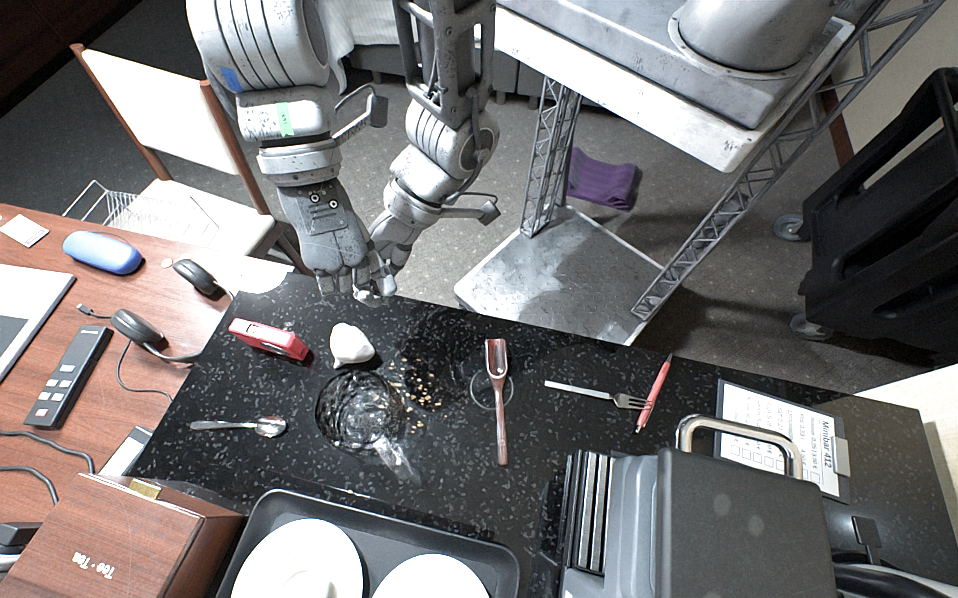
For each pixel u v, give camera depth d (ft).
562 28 1.691
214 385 1.886
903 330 4.220
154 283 2.557
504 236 5.793
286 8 0.845
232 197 6.094
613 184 6.153
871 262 4.526
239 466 1.720
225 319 2.048
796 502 0.907
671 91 1.546
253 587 1.361
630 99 1.616
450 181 1.318
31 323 2.361
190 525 1.355
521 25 1.758
